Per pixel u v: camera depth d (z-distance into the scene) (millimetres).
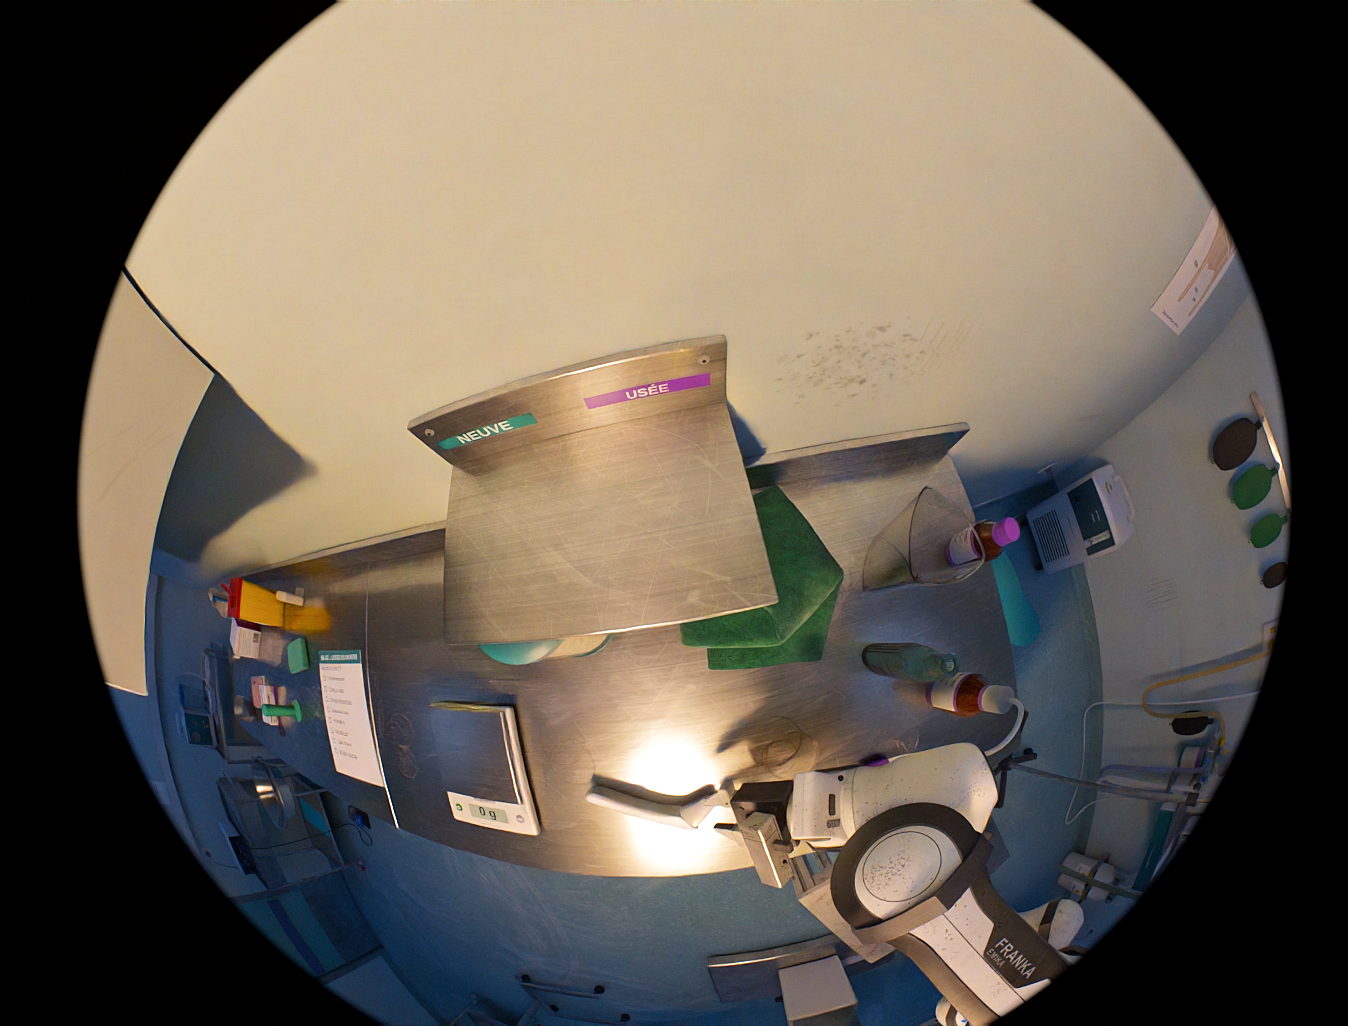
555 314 208
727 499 281
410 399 235
